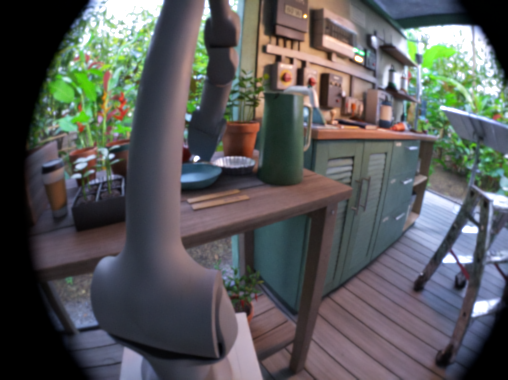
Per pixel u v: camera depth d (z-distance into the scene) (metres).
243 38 0.959
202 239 0.355
